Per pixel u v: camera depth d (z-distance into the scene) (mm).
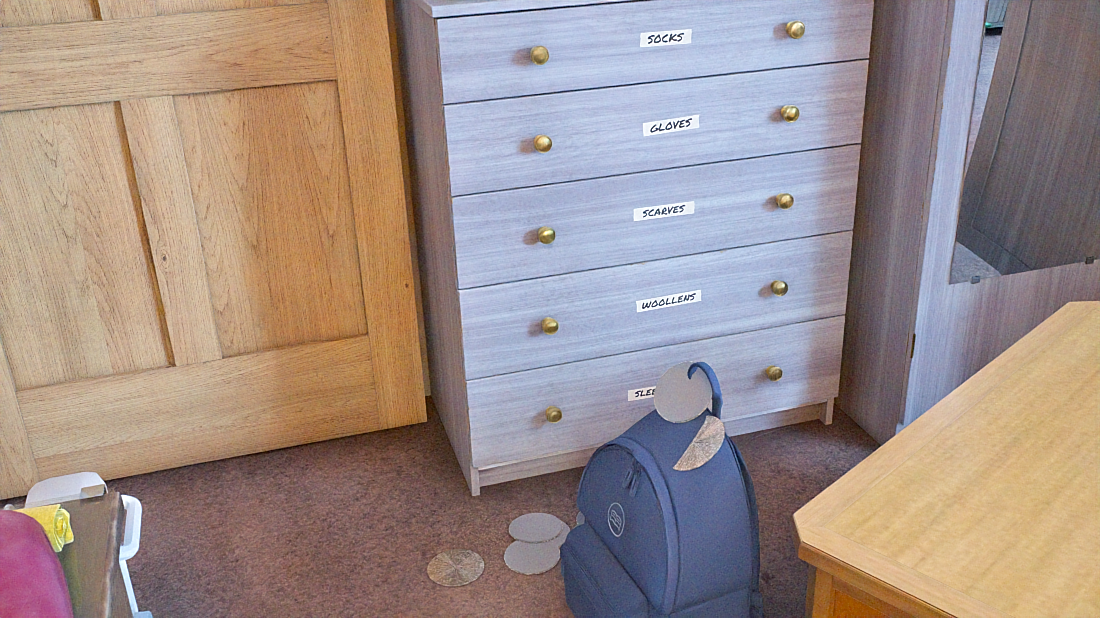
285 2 1942
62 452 2147
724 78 1891
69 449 2149
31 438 2116
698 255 2023
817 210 2061
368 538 2004
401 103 2210
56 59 1857
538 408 2056
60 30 1841
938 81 1863
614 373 2075
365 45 2000
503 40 1748
